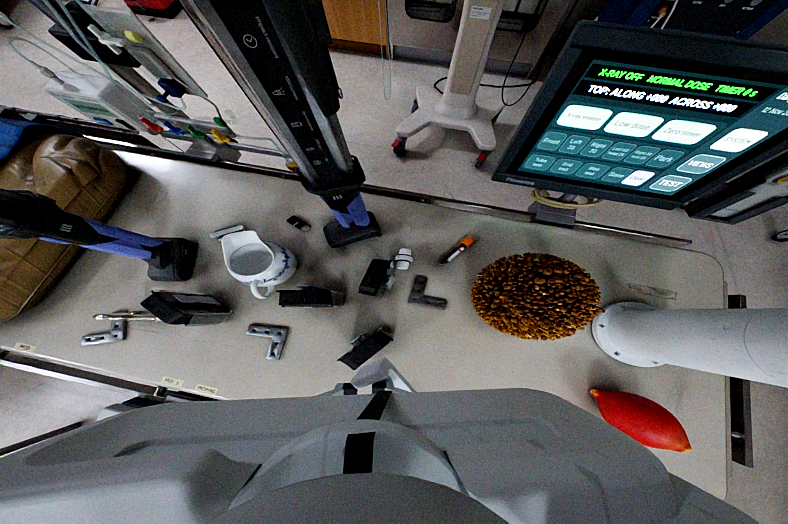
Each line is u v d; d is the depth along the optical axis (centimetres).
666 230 127.0
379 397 10.8
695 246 124.5
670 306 37.4
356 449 6.0
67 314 37.2
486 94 153.7
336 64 161.4
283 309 37.4
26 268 34.2
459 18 131.6
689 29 84.8
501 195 133.1
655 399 33.8
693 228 127.3
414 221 41.5
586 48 22.6
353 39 153.0
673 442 26.2
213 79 157.8
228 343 36.0
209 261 39.6
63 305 37.6
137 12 174.4
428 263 39.4
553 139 30.9
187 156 47.0
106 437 7.7
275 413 9.8
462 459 6.7
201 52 164.8
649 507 6.0
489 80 157.1
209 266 39.3
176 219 41.7
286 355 35.5
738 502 94.5
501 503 5.6
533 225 41.3
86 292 38.2
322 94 13.8
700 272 38.9
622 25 21.7
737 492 95.4
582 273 28.4
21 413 103.7
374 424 6.8
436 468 6.4
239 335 36.3
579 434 8.1
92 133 59.8
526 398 11.5
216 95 153.9
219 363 35.2
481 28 87.8
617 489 6.0
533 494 5.8
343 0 134.1
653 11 82.2
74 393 105.8
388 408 10.3
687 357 25.9
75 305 37.6
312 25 10.9
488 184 135.1
